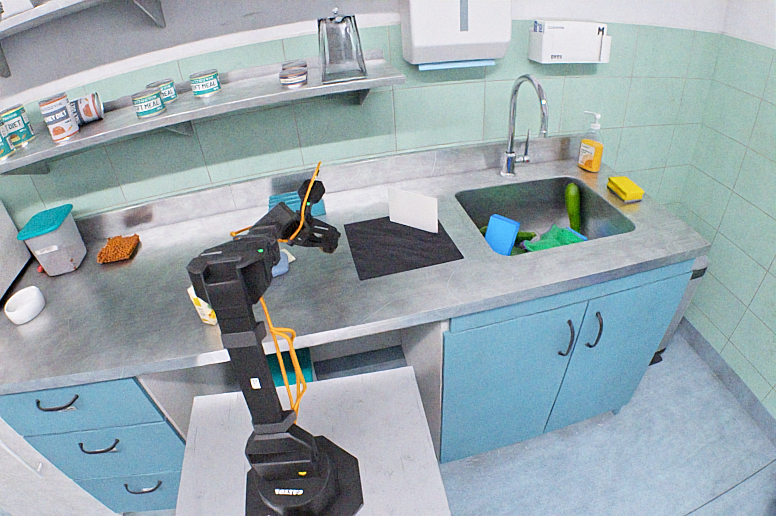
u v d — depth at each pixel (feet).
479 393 3.776
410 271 3.232
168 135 3.658
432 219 3.553
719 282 5.183
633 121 4.721
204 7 3.079
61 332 2.858
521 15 3.714
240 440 2.419
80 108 2.922
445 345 3.238
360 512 2.041
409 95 4.005
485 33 3.374
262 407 1.717
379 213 3.958
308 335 2.762
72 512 3.886
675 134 4.977
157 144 3.677
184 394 3.592
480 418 4.072
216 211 4.175
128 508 3.906
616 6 3.794
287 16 3.307
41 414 2.758
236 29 3.264
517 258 3.270
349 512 2.016
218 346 2.704
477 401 3.855
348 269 3.300
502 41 3.446
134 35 3.041
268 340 2.733
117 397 2.819
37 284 3.420
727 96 4.394
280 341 2.740
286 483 1.931
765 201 4.187
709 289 5.399
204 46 3.277
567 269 3.124
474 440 4.346
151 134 3.604
